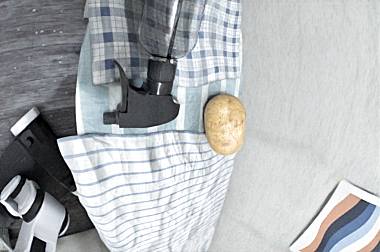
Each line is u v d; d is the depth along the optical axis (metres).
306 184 0.299
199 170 0.317
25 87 0.550
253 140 0.414
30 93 0.581
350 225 0.188
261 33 0.332
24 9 0.381
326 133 0.255
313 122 0.277
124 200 0.216
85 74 0.139
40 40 0.530
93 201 0.178
